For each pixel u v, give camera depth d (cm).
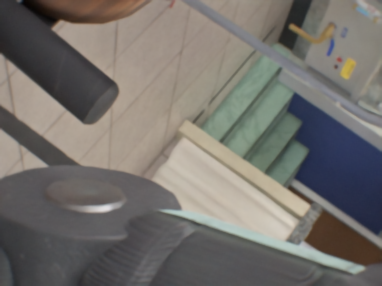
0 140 239.8
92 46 259.5
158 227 7.5
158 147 432.6
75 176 8.8
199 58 392.0
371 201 597.7
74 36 241.4
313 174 622.1
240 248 7.2
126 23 273.9
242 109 509.0
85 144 316.9
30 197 8.1
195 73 403.6
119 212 8.0
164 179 434.1
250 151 540.4
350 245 620.4
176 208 8.3
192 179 438.4
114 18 33.1
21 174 8.7
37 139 147.4
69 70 30.3
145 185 8.8
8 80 219.4
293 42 543.1
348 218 630.6
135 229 7.5
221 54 428.0
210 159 443.6
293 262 7.1
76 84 30.3
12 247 7.5
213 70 434.8
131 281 7.1
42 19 32.7
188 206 431.4
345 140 560.1
